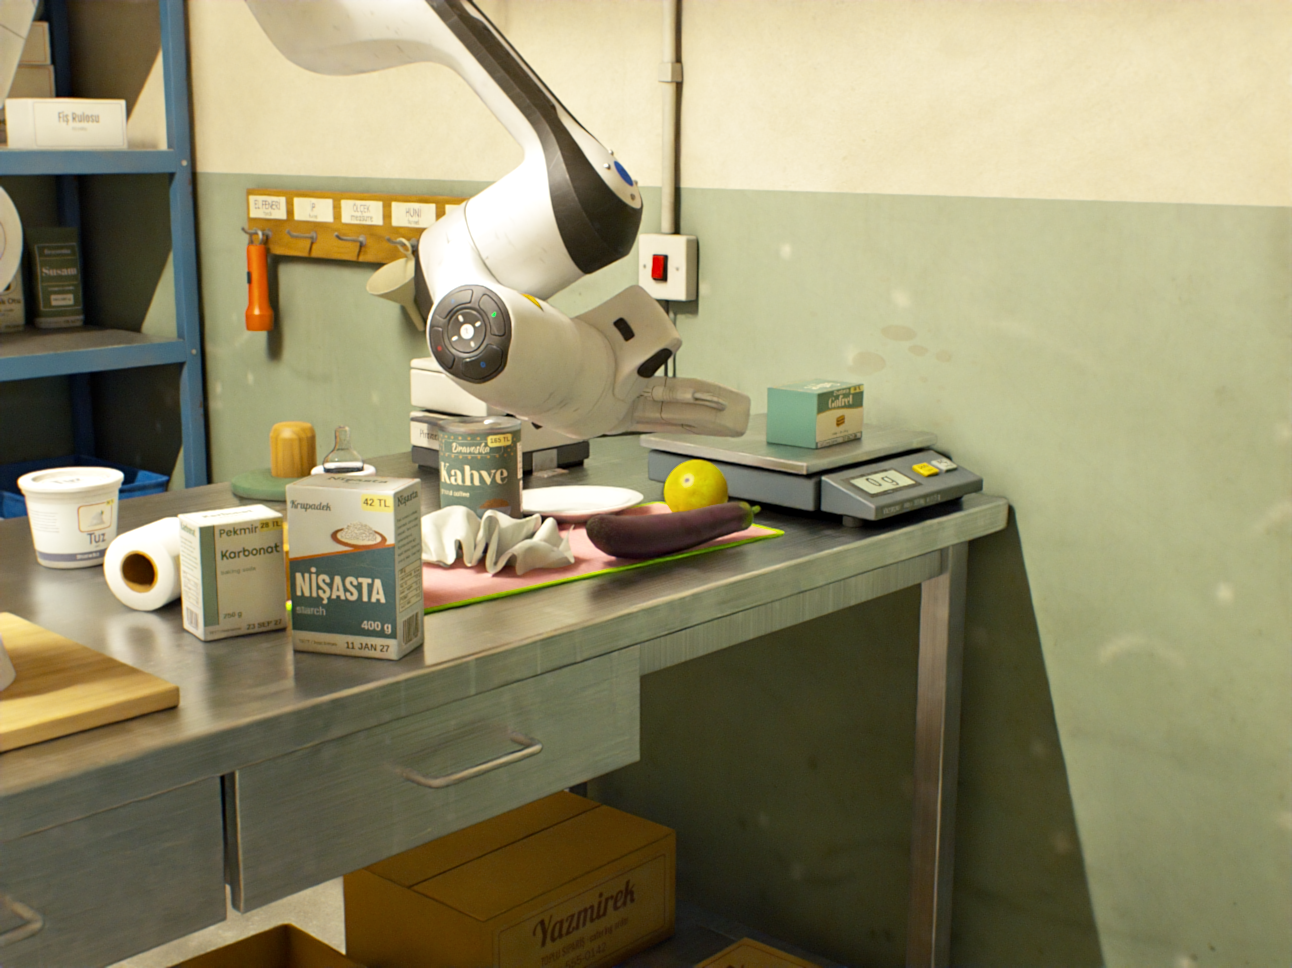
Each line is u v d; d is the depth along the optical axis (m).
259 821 1.287
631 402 1.335
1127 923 1.976
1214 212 1.776
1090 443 1.915
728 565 1.673
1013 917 2.084
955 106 1.969
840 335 2.131
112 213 3.273
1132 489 1.888
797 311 2.172
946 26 1.961
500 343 1.197
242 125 2.938
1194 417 1.826
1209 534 1.834
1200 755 1.880
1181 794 1.903
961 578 2.002
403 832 1.398
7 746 1.160
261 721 1.236
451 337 1.211
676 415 1.346
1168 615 1.881
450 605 1.517
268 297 2.897
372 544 1.350
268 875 1.301
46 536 1.638
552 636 1.450
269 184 2.910
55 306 3.217
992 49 1.925
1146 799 1.934
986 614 2.045
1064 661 1.981
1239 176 1.753
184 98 2.997
